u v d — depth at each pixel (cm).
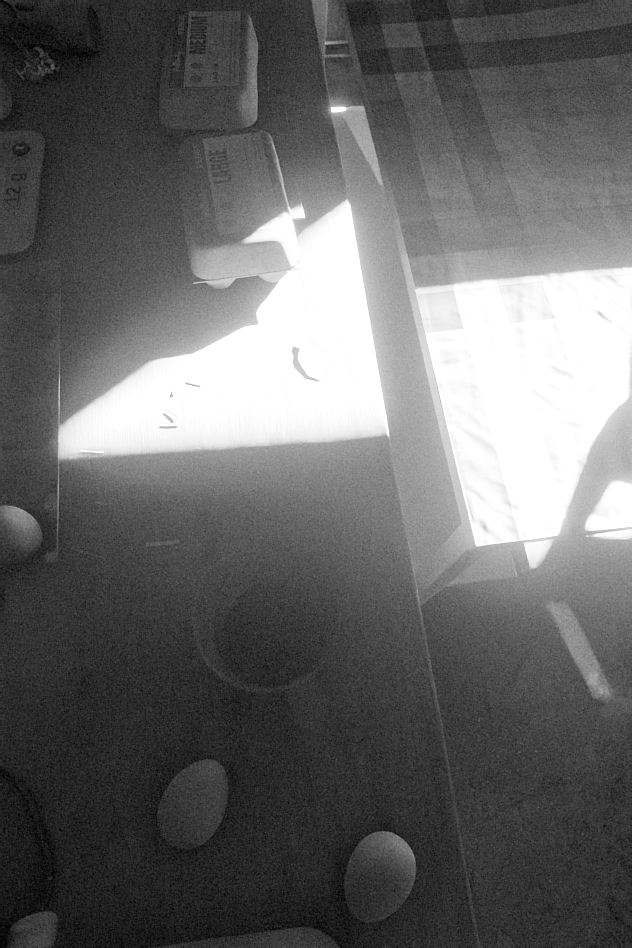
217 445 54.9
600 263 77.0
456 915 42.5
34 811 43.8
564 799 120.6
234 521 52.4
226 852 43.7
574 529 64.6
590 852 117.3
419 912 42.5
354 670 48.3
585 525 64.8
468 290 75.2
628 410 69.7
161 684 47.7
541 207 80.1
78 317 59.5
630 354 72.4
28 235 60.7
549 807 120.1
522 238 78.2
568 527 64.7
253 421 55.8
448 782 45.6
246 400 56.6
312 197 65.2
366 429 55.7
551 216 79.6
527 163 82.9
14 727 46.4
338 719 47.0
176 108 61.8
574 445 68.1
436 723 47.0
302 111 69.8
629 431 68.8
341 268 62.0
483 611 133.5
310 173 66.4
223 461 54.4
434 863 43.6
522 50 91.1
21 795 44.7
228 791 45.1
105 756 45.8
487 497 65.7
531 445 68.0
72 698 47.2
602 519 65.1
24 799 44.6
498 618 133.1
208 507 52.8
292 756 46.0
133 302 60.2
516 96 87.6
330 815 44.7
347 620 49.6
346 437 55.4
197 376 57.4
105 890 42.7
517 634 131.9
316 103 70.3
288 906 42.6
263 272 57.3
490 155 83.2
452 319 73.7
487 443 68.0
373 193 145.2
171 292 60.7
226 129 67.7
